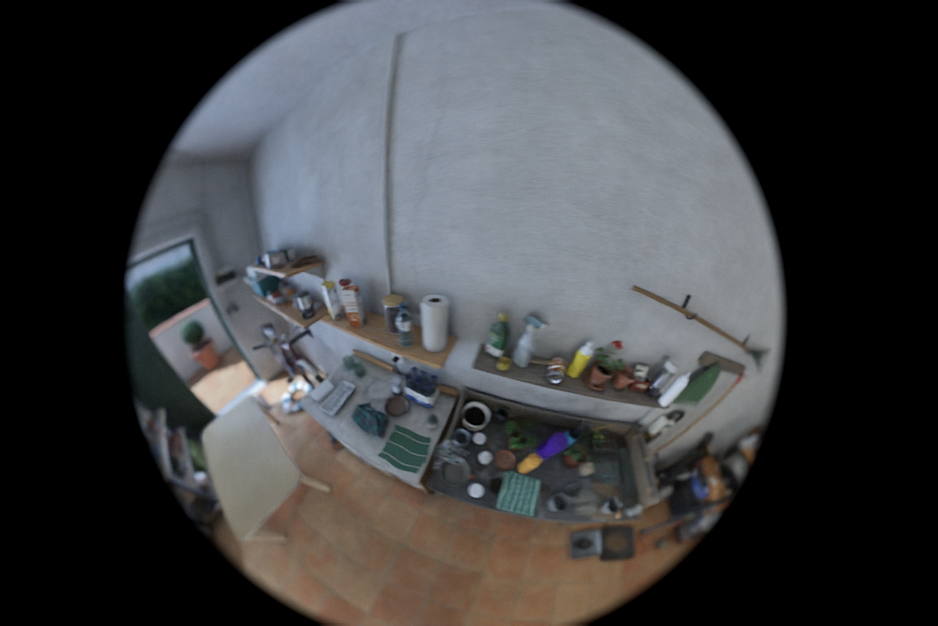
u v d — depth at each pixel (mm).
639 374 562
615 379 591
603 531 640
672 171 238
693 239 294
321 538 591
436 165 539
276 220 1014
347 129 525
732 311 264
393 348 777
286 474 668
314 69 274
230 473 458
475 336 856
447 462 736
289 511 667
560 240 529
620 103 207
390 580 457
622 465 616
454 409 1163
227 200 812
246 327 1387
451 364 1013
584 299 590
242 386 1514
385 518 880
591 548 550
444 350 794
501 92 329
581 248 513
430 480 669
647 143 240
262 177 838
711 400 432
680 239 325
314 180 718
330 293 850
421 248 732
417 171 569
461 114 410
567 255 543
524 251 596
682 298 398
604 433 786
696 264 320
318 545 534
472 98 366
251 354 1472
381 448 749
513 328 762
